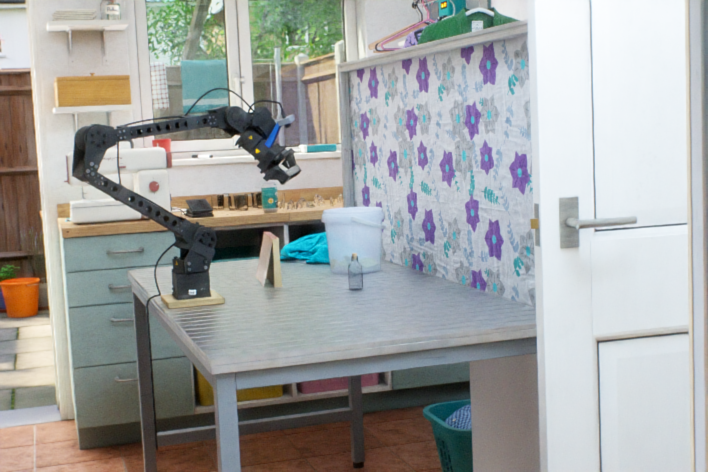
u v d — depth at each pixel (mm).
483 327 2283
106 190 2627
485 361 3037
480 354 2275
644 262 2117
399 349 2204
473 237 2794
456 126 2844
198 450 4131
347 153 3738
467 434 3338
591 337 2100
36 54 4502
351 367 2184
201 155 4803
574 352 2093
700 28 710
